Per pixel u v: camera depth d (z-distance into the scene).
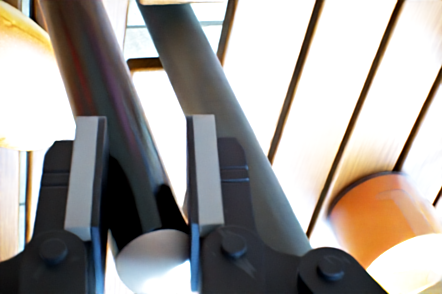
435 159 0.802
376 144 0.754
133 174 0.192
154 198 0.188
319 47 0.640
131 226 0.183
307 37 0.638
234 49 0.612
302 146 0.721
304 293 0.152
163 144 0.662
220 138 0.187
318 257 0.155
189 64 0.540
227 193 0.173
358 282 0.150
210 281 0.149
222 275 0.150
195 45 0.553
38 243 0.155
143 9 0.601
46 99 0.520
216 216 0.163
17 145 0.547
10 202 0.653
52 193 0.172
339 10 0.619
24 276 0.149
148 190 0.189
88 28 0.231
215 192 0.168
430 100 0.737
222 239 0.155
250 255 0.154
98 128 0.182
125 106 0.210
